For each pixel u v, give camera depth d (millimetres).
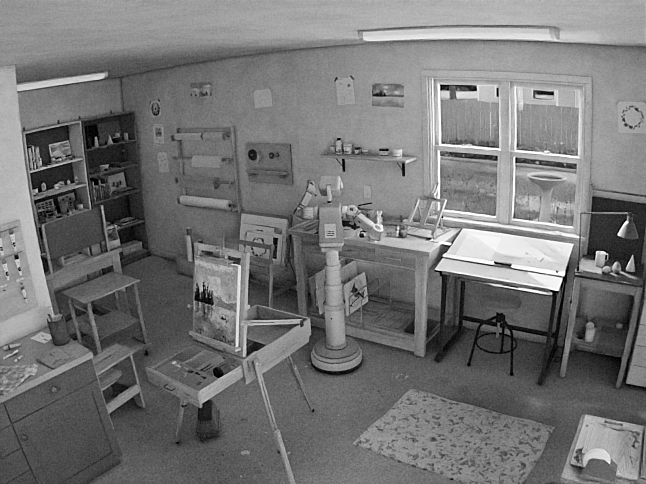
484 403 3388
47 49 2071
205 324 2624
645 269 3424
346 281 4718
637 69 3058
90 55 2760
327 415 3403
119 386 3548
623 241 3456
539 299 4023
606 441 1810
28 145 5306
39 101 5325
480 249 3819
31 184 5129
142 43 2614
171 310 5118
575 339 3480
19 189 2589
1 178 2477
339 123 4633
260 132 5177
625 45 3017
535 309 4066
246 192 5519
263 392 2542
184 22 2016
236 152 5439
